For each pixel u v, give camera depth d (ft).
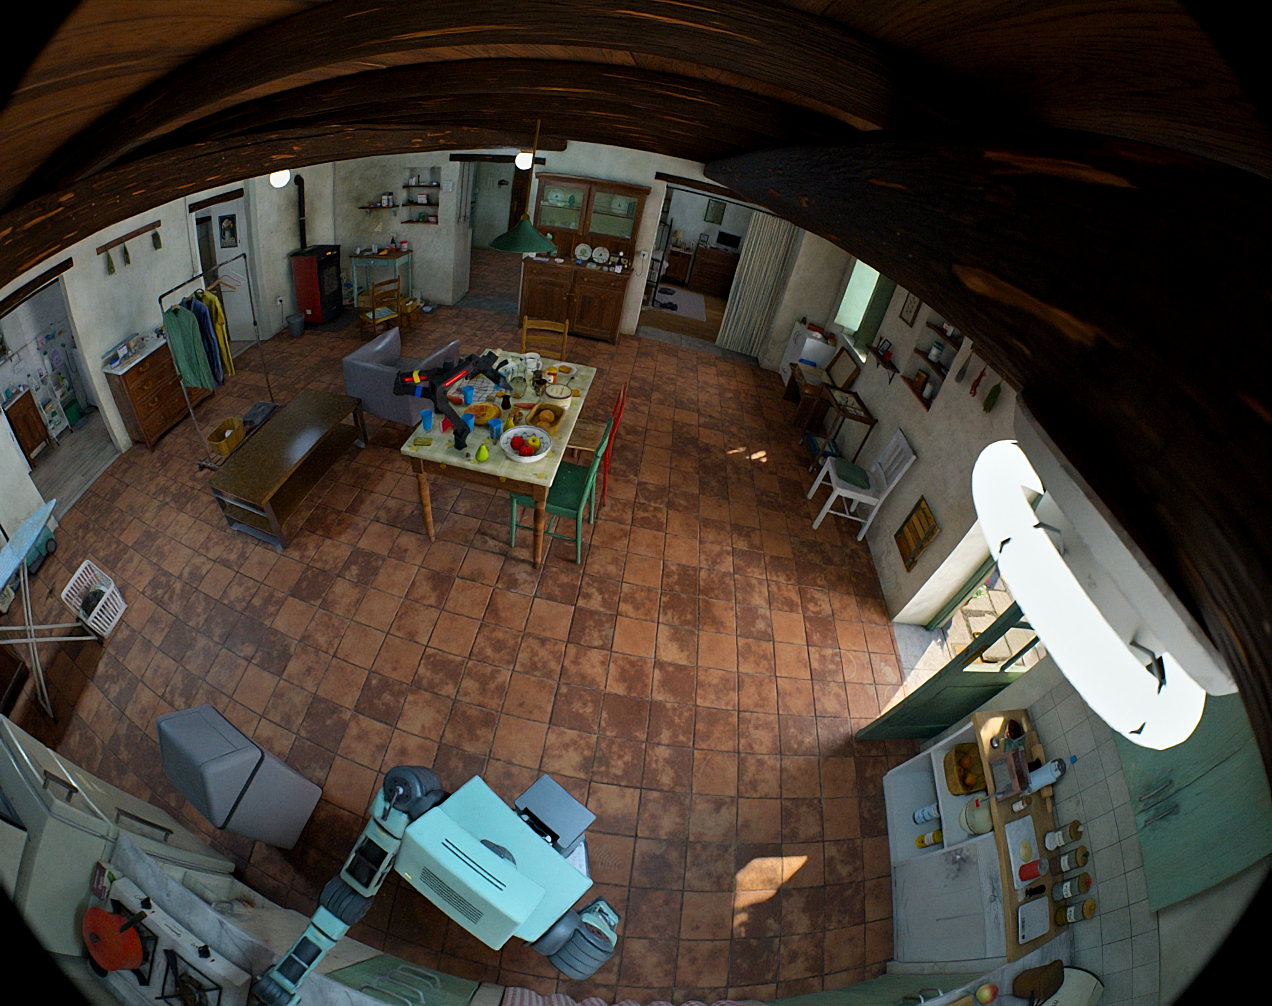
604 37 0.860
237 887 2.934
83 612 4.617
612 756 6.546
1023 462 0.741
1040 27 0.269
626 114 3.266
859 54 0.763
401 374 7.423
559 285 16.229
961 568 8.313
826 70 0.825
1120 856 1.966
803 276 16.255
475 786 2.215
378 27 0.759
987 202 0.610
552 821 2.247
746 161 3.899
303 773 4.934
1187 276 0.196
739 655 8.424
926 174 0.836
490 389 9.052
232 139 2.330
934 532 8.617
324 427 8.801
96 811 1.406
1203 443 0.205
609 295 16.343
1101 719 3.350
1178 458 0.246
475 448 7.580
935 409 9.397
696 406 15.249
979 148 0.601
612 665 7.823
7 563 2.268
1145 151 0.204
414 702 6.455
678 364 17.525
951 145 0.704
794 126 2.050
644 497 11.328
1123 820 2.234
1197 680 0.231
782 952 4.215
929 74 0.742
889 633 9.396
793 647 8.747
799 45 0.787
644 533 10.418
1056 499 0.466
